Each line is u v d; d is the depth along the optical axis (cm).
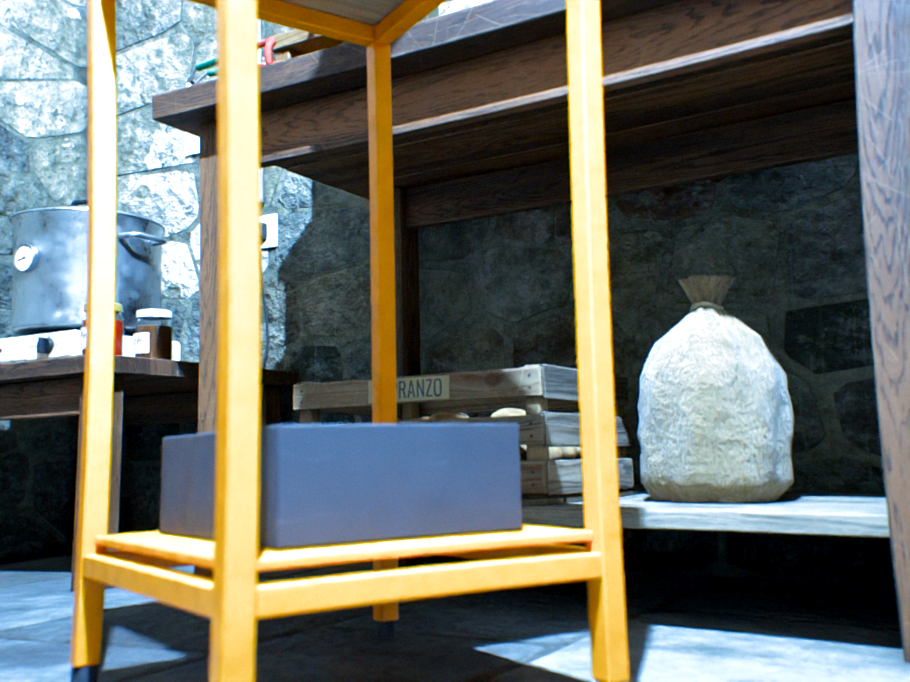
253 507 71.7
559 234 204.0
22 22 269.1
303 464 81.0
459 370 213.2
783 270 180.5
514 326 207.6
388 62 132.9
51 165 271.3
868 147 115.1
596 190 93.8
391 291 128.8
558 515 130.5
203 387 165.2
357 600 75.4
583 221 93.4
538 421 138.3
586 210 93.1
